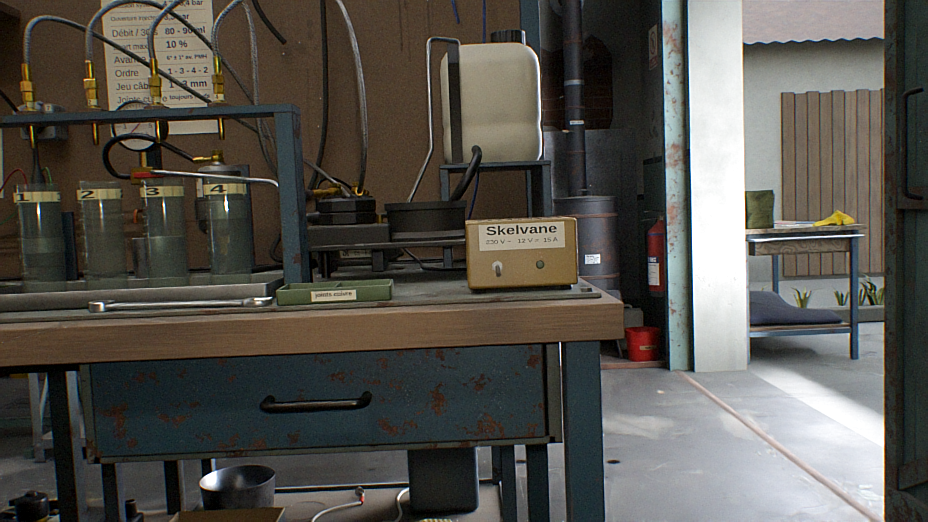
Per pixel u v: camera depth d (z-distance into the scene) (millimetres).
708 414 3449
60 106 1418
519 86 1197
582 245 4600
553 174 5240
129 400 843
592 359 837
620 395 3848
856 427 3171
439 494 1958
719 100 4166
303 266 952
